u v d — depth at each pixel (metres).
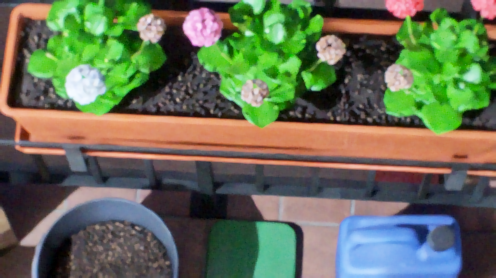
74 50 1.767
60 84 1.849
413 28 1.850
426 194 2.665
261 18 1.818
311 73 1.826
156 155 1.982
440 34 1.758
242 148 1.982
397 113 1.802
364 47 1.923
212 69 1.827
